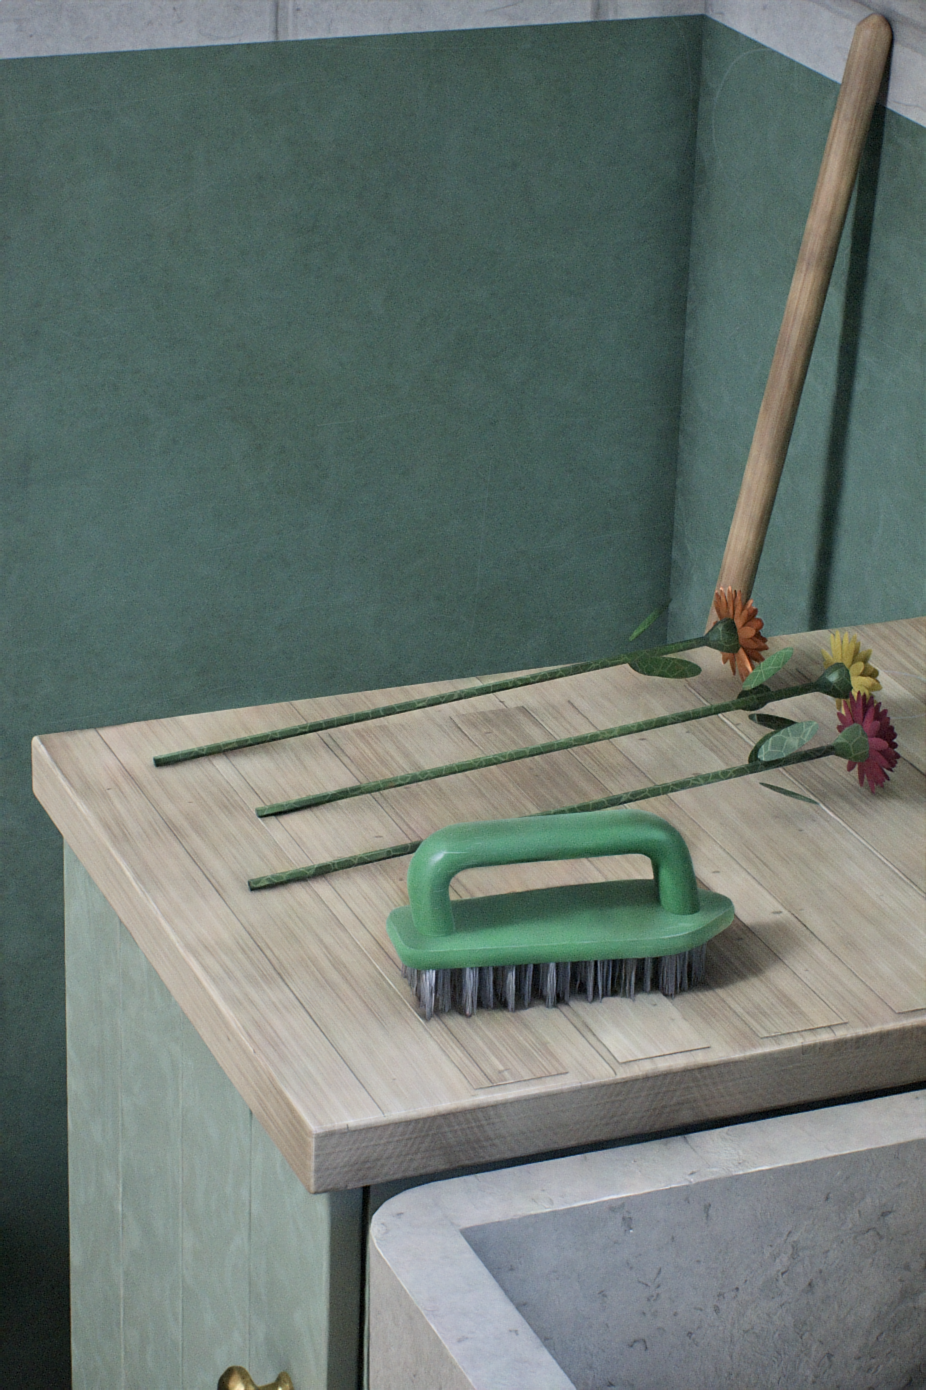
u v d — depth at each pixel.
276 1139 1.576
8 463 2.318
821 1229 1.609
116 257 2.291
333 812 1.814
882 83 2.171
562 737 1.911
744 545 2.250
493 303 2.408
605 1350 1.587
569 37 2.353
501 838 1.609
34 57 2.218
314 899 1.727
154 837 1.784
